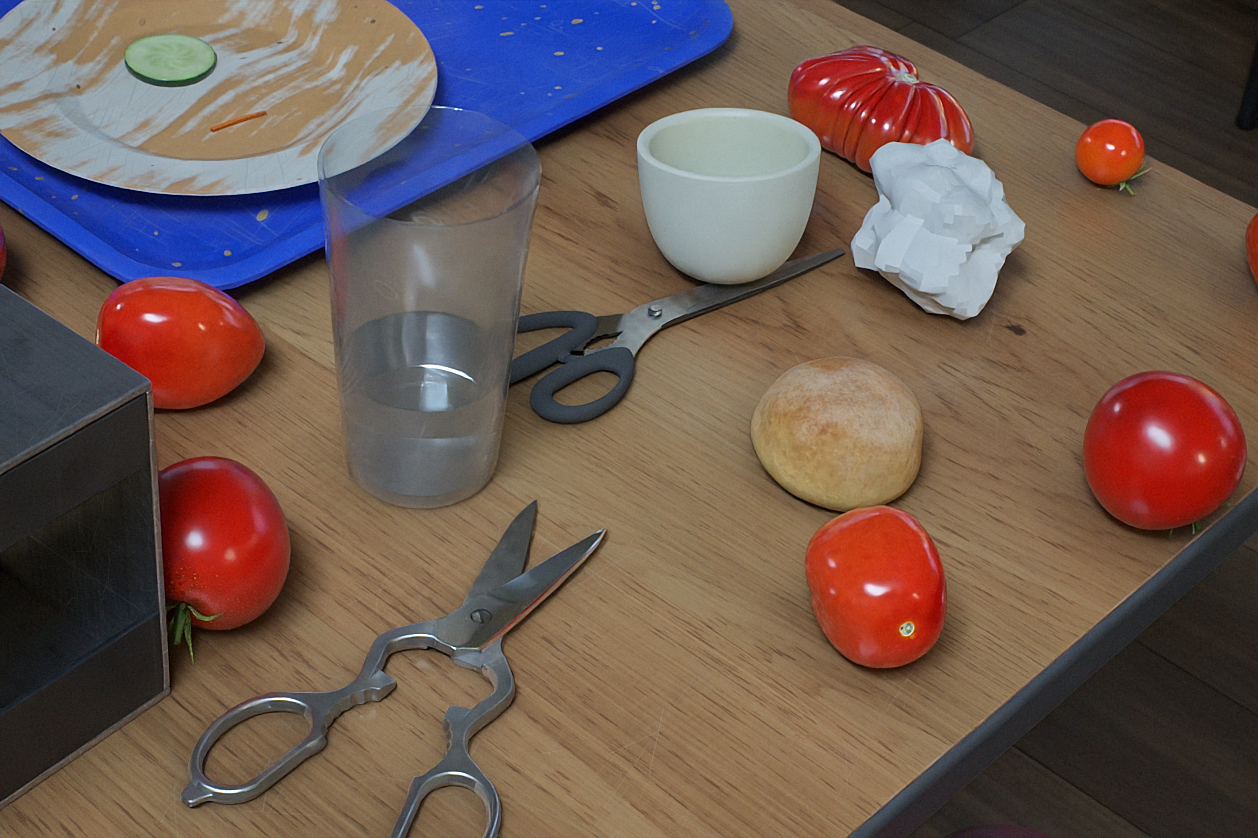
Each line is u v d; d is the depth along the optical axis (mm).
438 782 859
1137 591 978
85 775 854
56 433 769
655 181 1079
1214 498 973
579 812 859
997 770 1909
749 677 920
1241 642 2050
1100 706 1975
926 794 891
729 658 927
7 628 903
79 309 1068
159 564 845
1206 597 2092
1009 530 1000
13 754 829
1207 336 1121
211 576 871
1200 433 965
